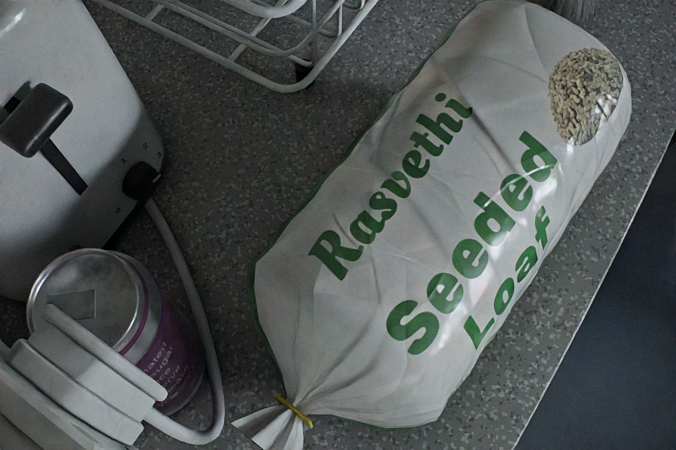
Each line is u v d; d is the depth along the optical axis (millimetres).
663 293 1365
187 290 441
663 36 517
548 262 443
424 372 308
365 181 335
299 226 334
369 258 315
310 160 484
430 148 338
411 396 313
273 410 343
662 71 503
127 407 229
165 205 475
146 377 229
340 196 336
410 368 304
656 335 1329
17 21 310
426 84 363
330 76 514
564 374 1309
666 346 1319
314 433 405
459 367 325
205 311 441
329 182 347
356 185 335
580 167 356
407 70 513
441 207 326
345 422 407
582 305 430
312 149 488
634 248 1411
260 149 490
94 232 428
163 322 333
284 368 340
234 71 520
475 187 330
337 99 505
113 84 387
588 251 445
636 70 504
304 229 330
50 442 181
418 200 327
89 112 374
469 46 370
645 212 1444
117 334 312
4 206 350
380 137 350
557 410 1280
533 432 1265
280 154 487
